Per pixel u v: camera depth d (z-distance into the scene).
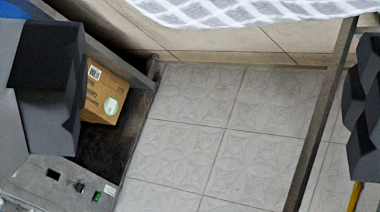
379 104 0.087
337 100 2.378
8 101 0.097
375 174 0.097
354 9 0.194
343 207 2.203
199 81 2.899
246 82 2.709
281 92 2.566
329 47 2.299
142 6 0.235
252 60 2.683
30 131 0.105
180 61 3.022
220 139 2.687
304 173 1.712
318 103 1.764
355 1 0.187
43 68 0.099
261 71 2.676
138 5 0.234
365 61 0.095
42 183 2.637
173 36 2.768
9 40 0.103
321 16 0.207
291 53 2.470
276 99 2.569
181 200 2.706
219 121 2.729
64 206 2.724
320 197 2.276
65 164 2.705
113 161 3.029
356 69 0.103
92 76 2.945
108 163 3.047
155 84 3.033
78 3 2.829
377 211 2.052
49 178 2.658
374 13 1.966
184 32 2.679
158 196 2.803
